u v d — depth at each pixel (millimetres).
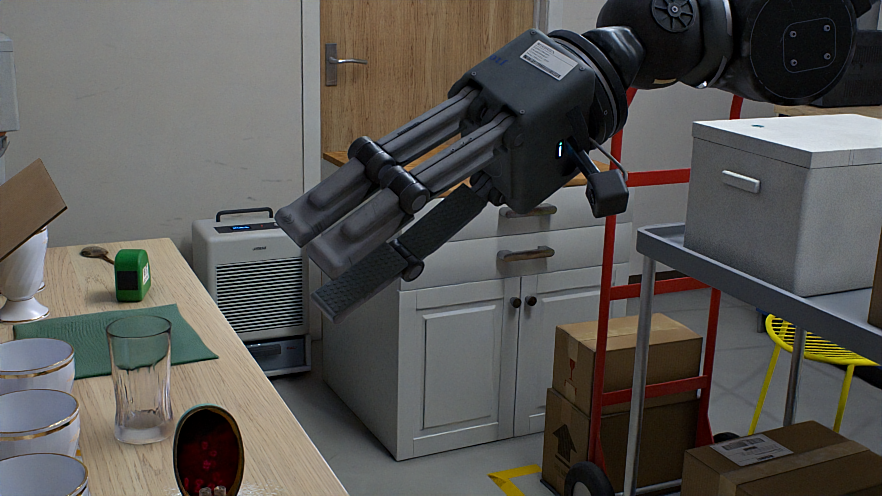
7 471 759
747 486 2057
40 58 3159
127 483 987
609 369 2572
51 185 1190
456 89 699
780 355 3778
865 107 3721
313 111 3558
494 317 2932
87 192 3323
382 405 2974
